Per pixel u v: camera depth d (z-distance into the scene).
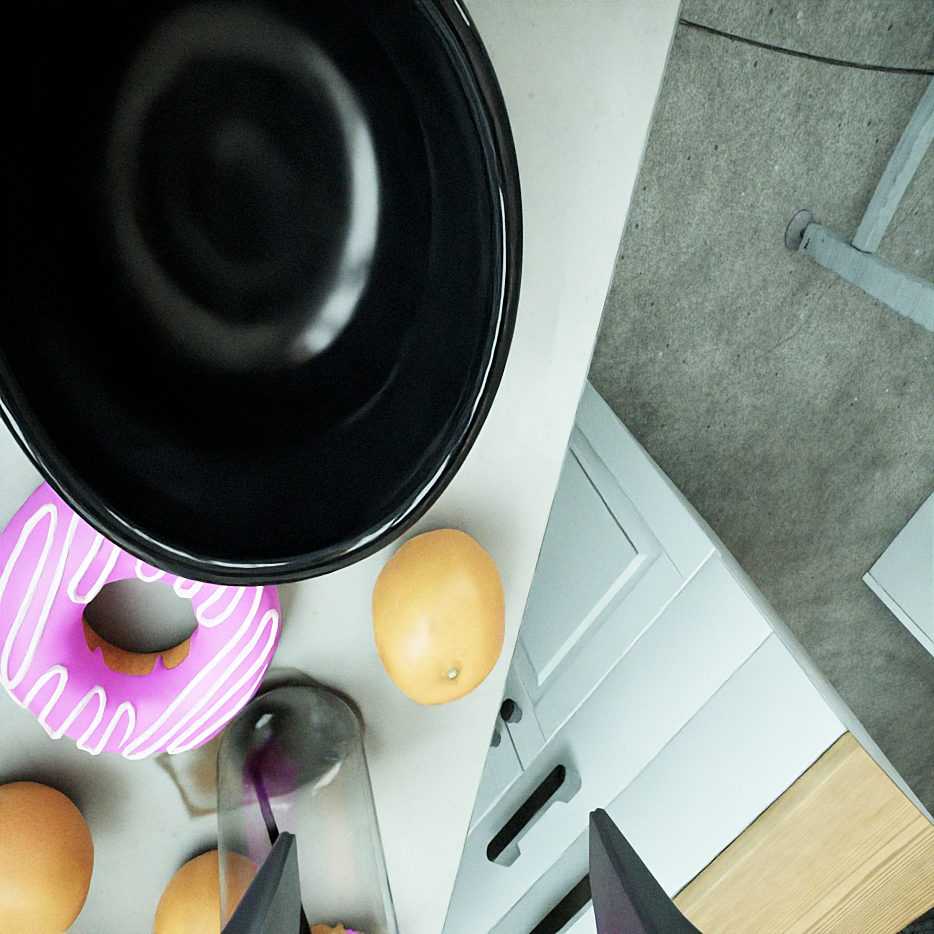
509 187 0.139
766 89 1.090
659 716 0.860
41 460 0.140
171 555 0.161
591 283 0.248
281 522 0.183
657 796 0.830
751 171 1.158
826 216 1.249
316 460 0.192
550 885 0.912
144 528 0.158
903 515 1.816
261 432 0.200
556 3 0.196
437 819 0.402
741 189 1.171
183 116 0.173
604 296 0.252
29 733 0.279
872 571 1.889
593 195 0.230
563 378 0.266
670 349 1.306
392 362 0.193
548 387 0.266
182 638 0.277
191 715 0.254
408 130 0.174
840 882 0.874
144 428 0.173
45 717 0.233
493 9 0.192
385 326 0.202
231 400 0.203
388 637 0.257
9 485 0.223
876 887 0.933
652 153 1.092
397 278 0.198
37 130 0.138
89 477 0.150
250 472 0.188
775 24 1.043
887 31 1.108
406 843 0.405
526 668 1.070
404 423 0.186
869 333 1.434
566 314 0.251
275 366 0.209
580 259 0.241
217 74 0.170
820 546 1.776
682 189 1.140
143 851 0.339
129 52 0.160
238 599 0.231
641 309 1.240
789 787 0.724
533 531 0.303
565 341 0.257
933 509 1.785
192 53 0.166
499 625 0.266
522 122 0.211
